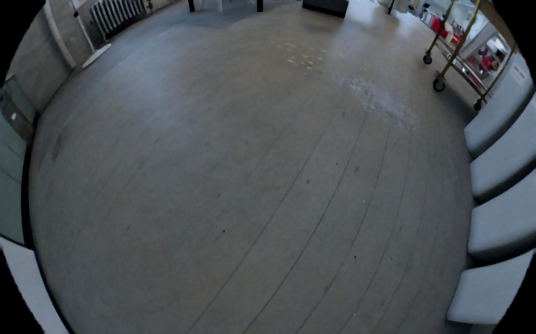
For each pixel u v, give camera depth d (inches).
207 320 8.79
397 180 13.59
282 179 13.63
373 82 19.81
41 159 14.46
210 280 10.26
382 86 19.61
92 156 14.51
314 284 10.23
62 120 18.88
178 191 13.07
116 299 8.22
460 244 9.98
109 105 18.41
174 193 12.98
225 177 13.65
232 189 13.24
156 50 25.01
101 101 19.21
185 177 13.60
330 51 22.91
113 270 9.50
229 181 13.51
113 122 16.71
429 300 8.04
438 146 15.59
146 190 13.00
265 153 14.59
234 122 16.00
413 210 12.29
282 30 26.25
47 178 12.70
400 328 7.37
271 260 11.05
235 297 9.79
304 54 21.89
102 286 8.44
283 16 31.04
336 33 27.30
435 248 10.42
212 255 11.08
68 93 24.64
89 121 17.34
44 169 13.43
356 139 15.39
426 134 16.28
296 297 9.84
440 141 15.99
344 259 10.94
